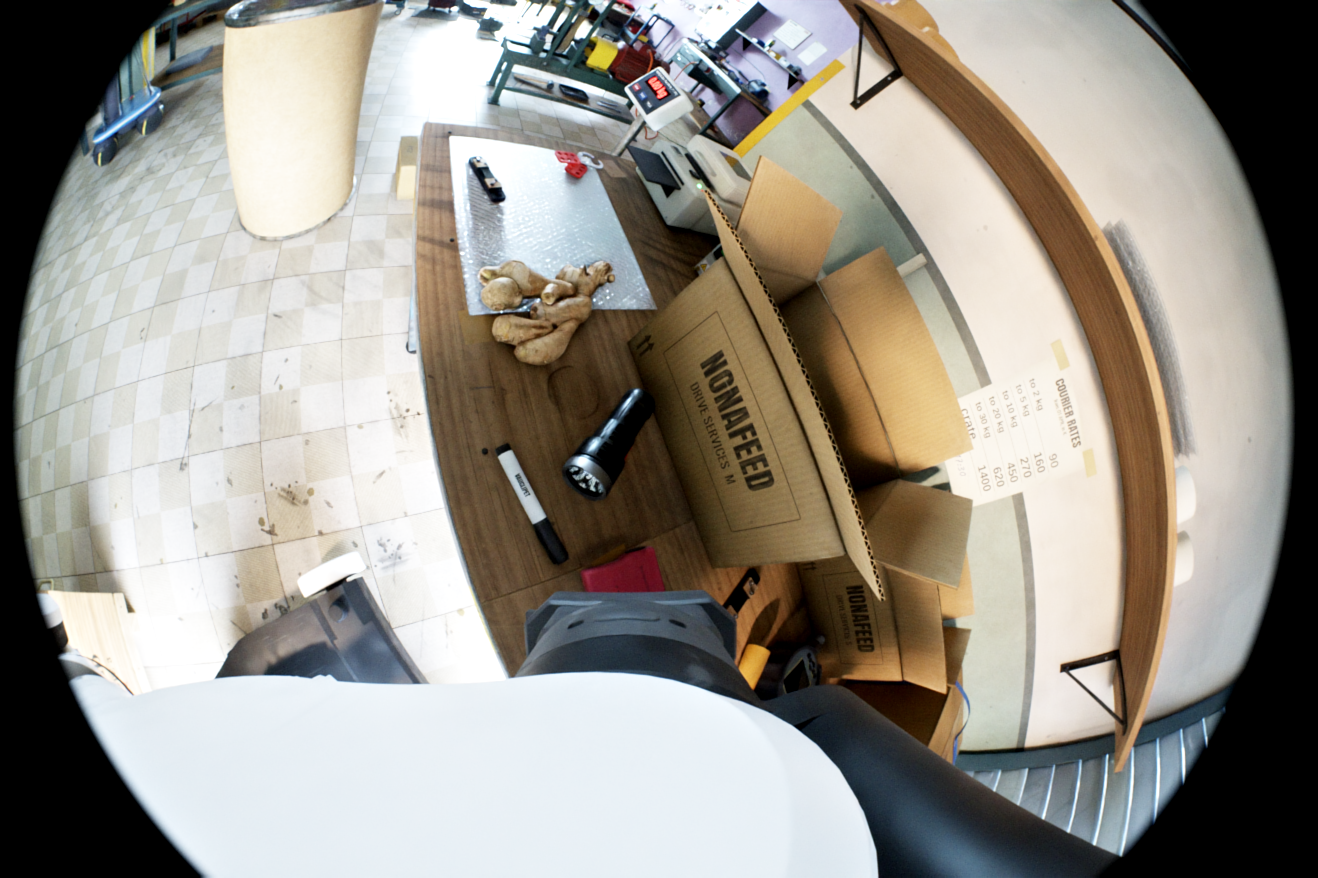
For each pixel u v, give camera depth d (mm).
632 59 1750
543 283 431
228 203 628
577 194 583
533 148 564
